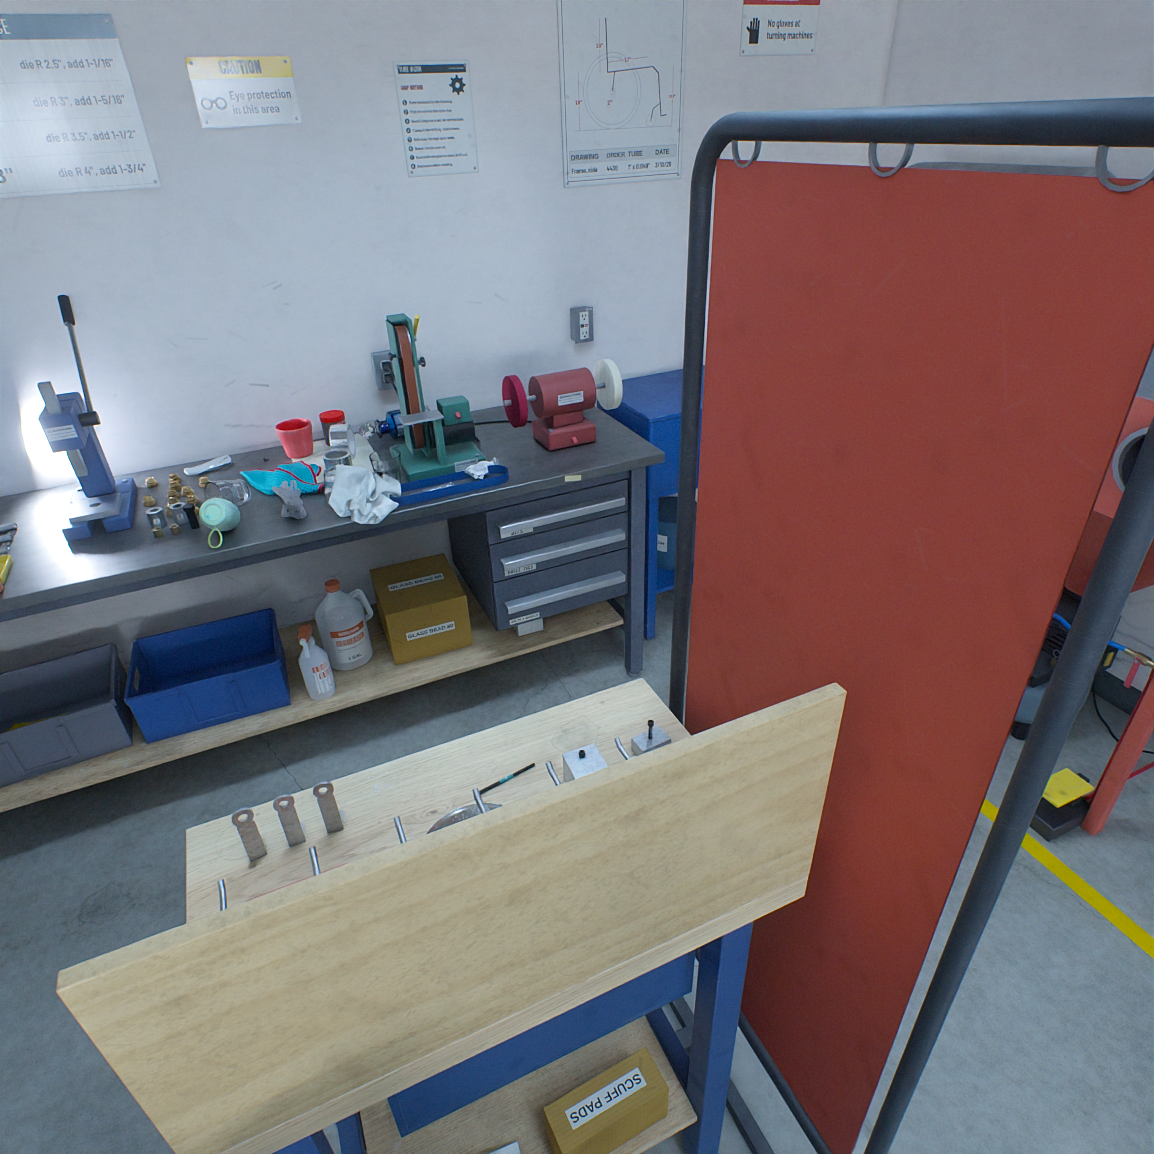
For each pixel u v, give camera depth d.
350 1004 0.672
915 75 2.521
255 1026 0.633
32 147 1.790
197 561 1.768
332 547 2.601
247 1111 0.684
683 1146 1.421
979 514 0.618
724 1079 1.233
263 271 2.117
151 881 2.003
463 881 0.656
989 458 0.596
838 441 0.749
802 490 0.820
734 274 0.834
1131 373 0.485
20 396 2.019
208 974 0.582
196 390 2.190
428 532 2.729
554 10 2.109
